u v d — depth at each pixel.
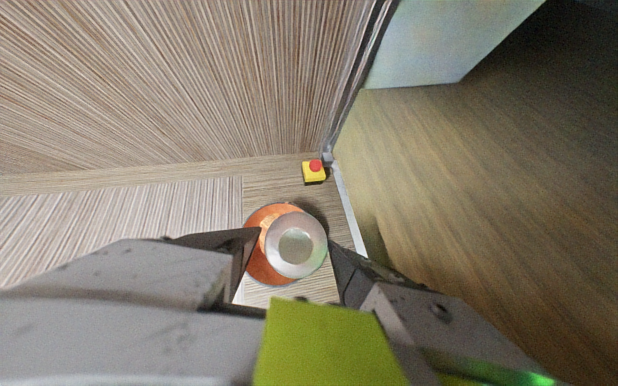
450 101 1.869
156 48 0.220
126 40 0.211
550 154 1.575
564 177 1.463
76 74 0.239
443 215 1.233
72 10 0.189
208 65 0.244
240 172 0.462
